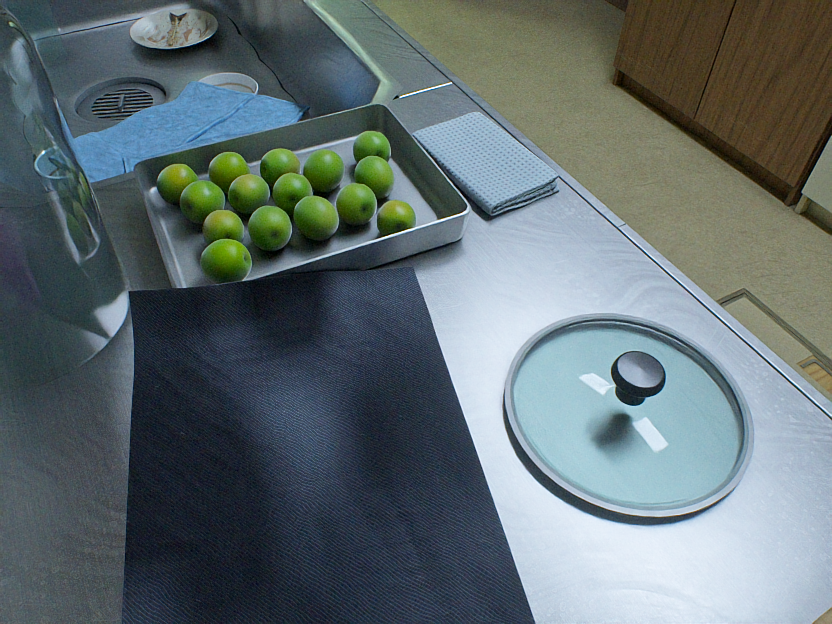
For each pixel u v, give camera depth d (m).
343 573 0.413
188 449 0.471
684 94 2.170
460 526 0.434
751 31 1.885
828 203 1.861
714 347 0.536
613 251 0.611
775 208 1.996
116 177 0.681
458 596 0.404
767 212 1.983
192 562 0.417
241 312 0.540
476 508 0.442
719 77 2.030
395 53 0.857
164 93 1.177
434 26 2.775
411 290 0.575
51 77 1.176
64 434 0.480
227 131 0.950
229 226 0.578
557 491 0.452
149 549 0.422
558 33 2.738
